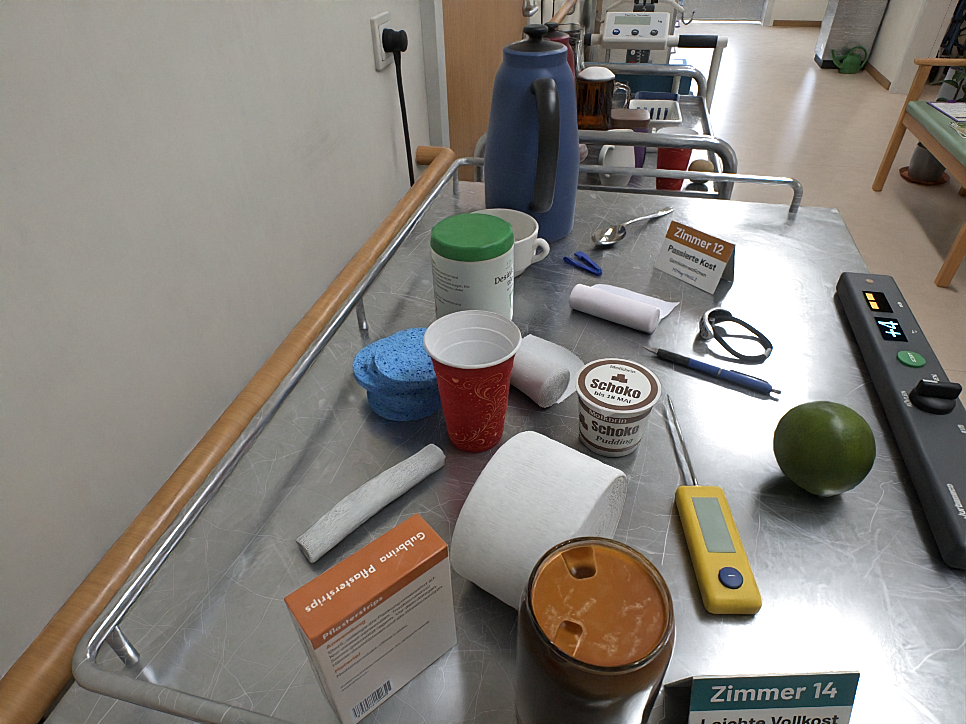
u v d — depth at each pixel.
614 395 0.501
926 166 3.339
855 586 0.430
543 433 0.557
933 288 2.532
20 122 0.460
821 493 0.476
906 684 0.377
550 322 0.698
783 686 0.327
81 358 0.542
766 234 0.857
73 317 0.528
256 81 0.737
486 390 0.487
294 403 0.598
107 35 0.525
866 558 0.447
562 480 0.387
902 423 0.526
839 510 0.482
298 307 0.907
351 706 0.352
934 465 0.481
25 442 0.499
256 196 0.767
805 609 0.417
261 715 0.326
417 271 0.797
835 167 3.605
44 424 0.514
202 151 0.660
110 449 0.588
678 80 1.963
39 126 0.475
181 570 0.453
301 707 0.375
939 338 2.259
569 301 0.704
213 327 0.718
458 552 0.394
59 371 0.522
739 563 0.427
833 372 0.616
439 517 0.485
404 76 1.195
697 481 0.508
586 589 0.293
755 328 0.666
